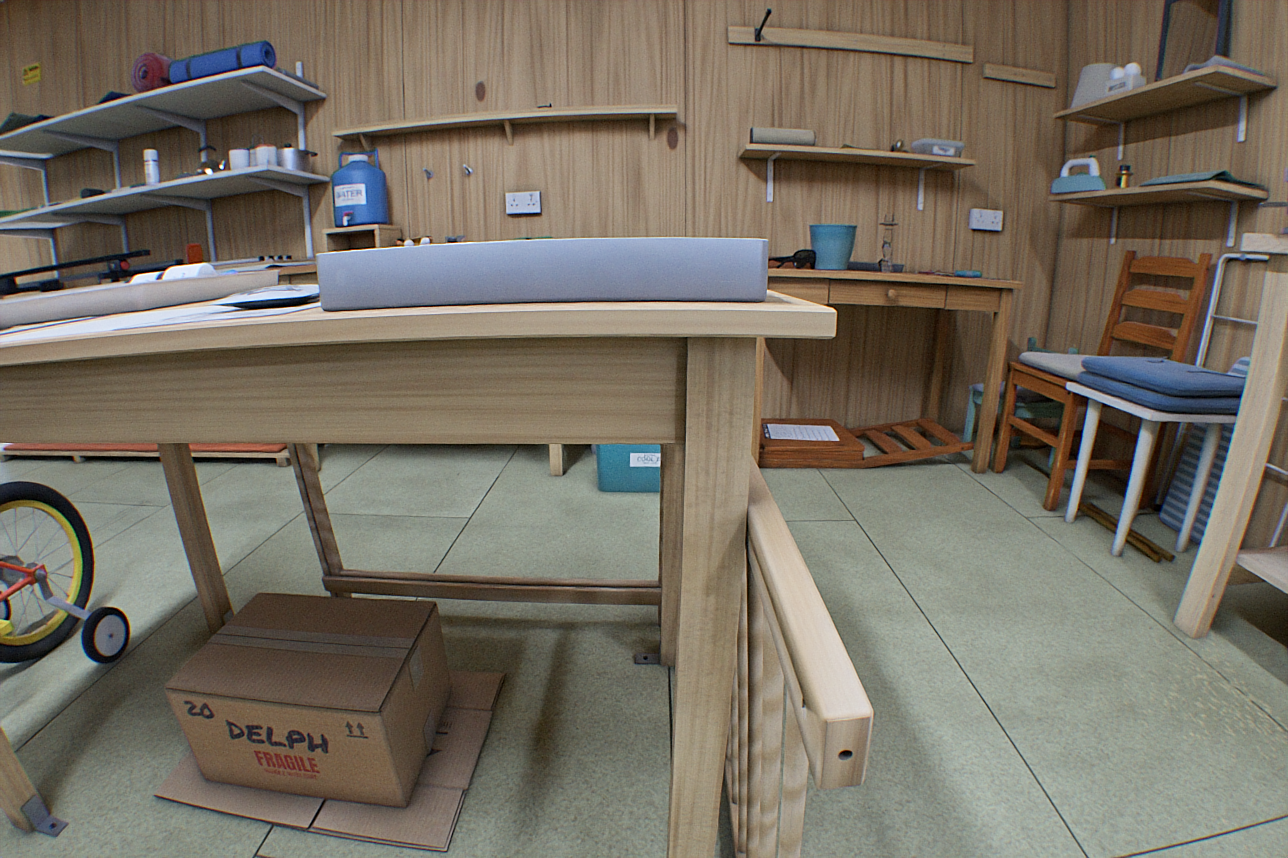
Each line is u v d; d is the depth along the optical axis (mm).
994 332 1996
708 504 419
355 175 2206
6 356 366
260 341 355
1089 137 2064
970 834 729
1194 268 1546
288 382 415
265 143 2399
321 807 792
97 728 884
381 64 2283
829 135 2309
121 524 1738
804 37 2166
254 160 2286
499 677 1108
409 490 2059
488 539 1696
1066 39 2083
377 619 940
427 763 889
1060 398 1736
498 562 1566
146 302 689
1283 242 806
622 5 2180
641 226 2472
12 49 2222
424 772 870
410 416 419
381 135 2369
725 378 391
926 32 2137
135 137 2388
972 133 2258
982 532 1669
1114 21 1786
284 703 740
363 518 1829
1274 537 1262
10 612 1135
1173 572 1359
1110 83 1637
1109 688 977
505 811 816
